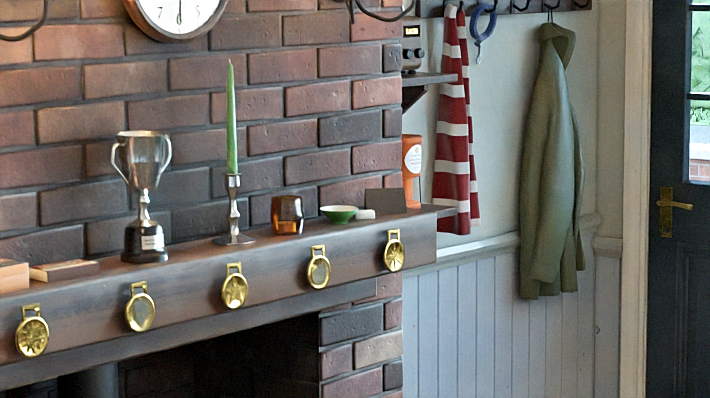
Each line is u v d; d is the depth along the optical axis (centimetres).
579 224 529.7
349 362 377.2
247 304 326.8
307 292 340.8
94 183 313.8
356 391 380.2
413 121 462.1
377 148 378.9
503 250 500.2
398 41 382.4
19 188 300.5
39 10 299.7
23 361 299.1
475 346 495.6
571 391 539.5
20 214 300.5
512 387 512.4
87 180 312.9
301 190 359.7
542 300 521.4
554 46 503.5
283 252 333.8
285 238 337.2
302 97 357.2
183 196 332.2
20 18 296.5
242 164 344.6
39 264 304.7
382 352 386.4
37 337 283.6
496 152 494.8
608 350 544.5
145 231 310.3
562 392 535.2
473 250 485.5
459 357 488.9
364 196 376.7
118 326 300.7
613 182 536.1
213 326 336.5
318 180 364.0
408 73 442.5
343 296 367.9
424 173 468.1
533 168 499.3
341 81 367.2
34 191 303.2
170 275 309.8
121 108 317.2
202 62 333.0
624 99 530.0
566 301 532.5
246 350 384.4
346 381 377.2
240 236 332.4
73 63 307.8
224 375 390.0
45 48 301.5
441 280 478.8
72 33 306.2
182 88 329.2
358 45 371.4
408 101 440.5
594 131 536.9
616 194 535.9
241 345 385.3
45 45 301.5
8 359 281.7
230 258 322.0
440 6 464.0
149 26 315.4
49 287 288.0
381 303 385.0
